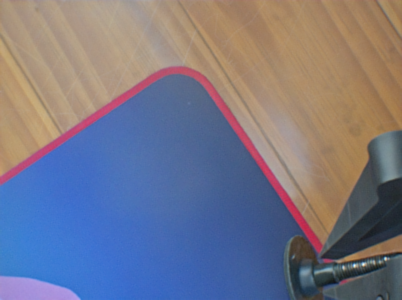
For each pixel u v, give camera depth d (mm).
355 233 396
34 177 509
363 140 511
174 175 509
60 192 509
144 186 509
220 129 510
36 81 513
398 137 360
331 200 510
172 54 513
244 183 509
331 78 512
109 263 508
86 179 509
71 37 514
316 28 513
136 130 510
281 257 507
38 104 512
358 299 379
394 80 512
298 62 513
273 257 507
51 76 513
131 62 513
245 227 508
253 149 510
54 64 513
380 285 364
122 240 508
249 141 510
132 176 509
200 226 508
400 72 512
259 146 511
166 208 509
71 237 508
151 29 514
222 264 507
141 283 507
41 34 514
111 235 508
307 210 510
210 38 513
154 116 510
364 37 513
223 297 507
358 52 513
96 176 509
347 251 413
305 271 408
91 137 510
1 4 514
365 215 381
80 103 512
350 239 401
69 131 510
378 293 365
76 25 514
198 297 507
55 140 510
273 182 509
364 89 512
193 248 508
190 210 508
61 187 509
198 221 508
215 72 513
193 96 511
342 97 512
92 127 510
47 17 514
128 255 508
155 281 507
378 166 360
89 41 513
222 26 513
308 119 512
